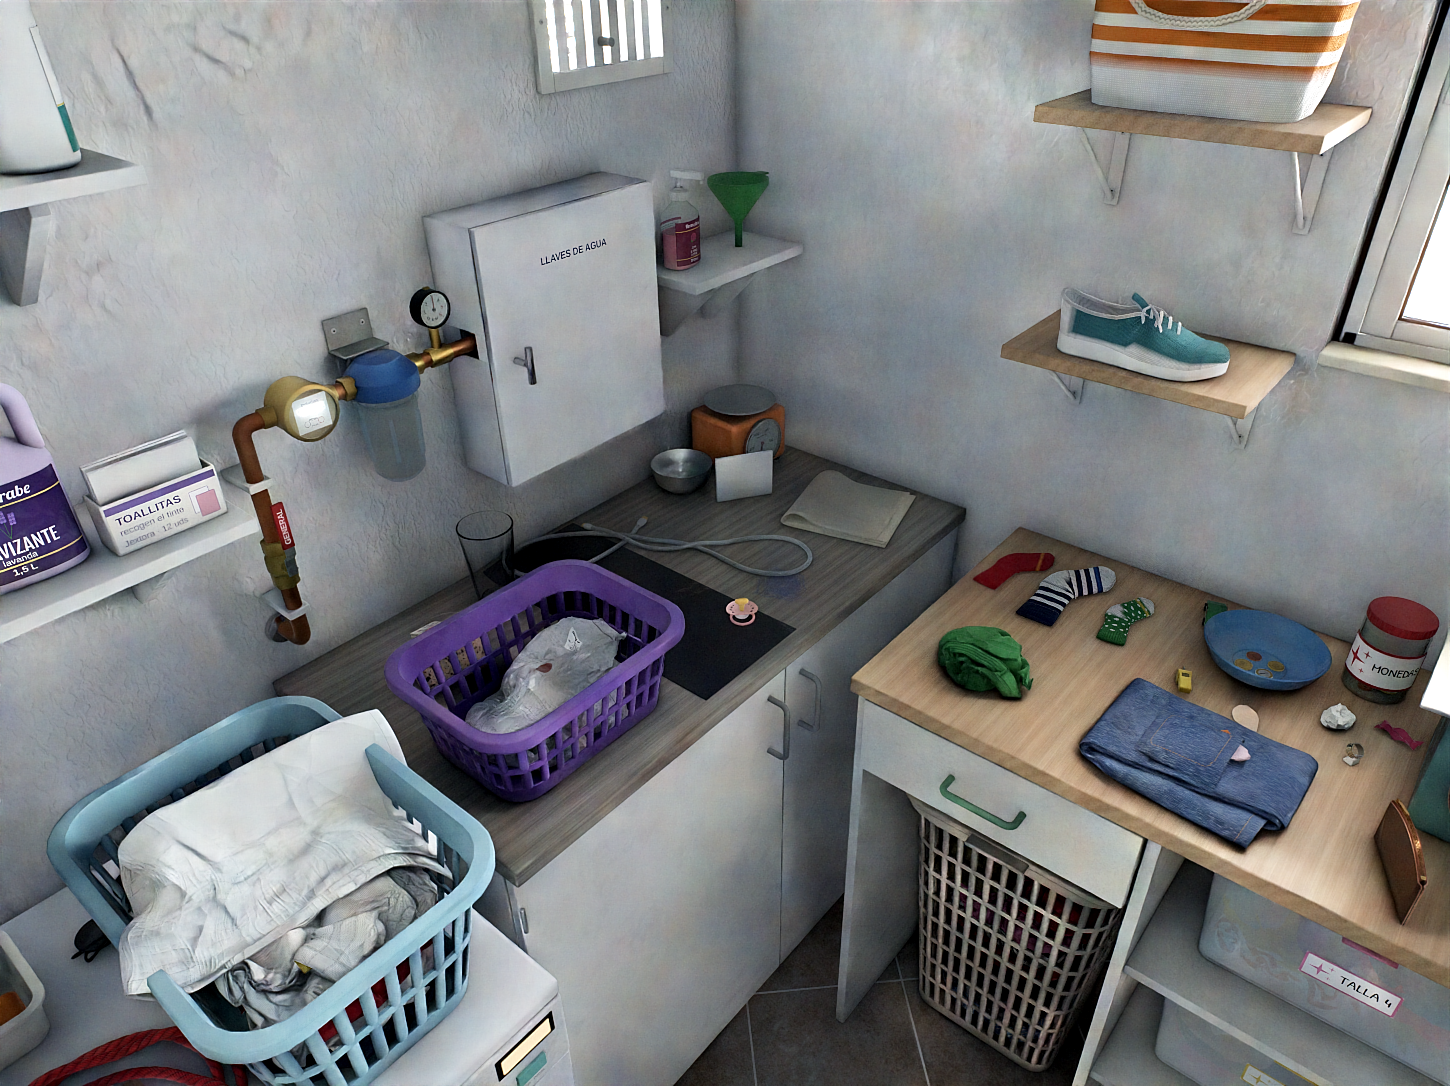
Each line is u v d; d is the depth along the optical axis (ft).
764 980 6.362
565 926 4.365
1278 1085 4.645
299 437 4.190
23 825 4.188
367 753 3.633
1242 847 3.955
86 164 3.130
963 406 5.904
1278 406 4.775
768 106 5.884
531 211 4.702
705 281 5.507
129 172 3.094
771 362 6.726
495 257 4.584
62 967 3.684
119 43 3.514
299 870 3.268
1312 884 3.803
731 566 5.675
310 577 4.853
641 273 5.344
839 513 6.091
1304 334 4.570
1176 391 4.313
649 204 5.217
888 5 5.161
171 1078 3.303
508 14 4.644
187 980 2.918
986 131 5.113
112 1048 3.393
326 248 4.351
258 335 4.250
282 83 3.979
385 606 5.266
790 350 6.574
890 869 6.107
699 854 5.100
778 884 6.012
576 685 4.588
